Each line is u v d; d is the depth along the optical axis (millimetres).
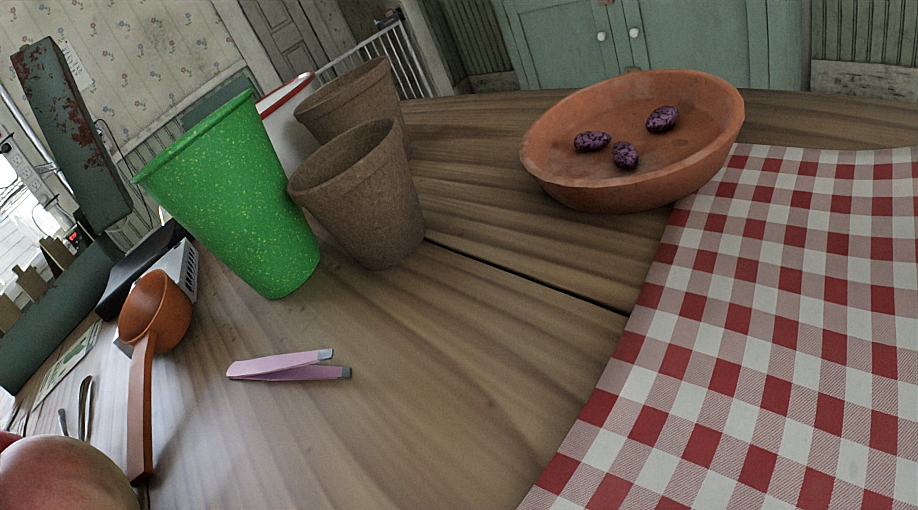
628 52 1375
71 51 1273
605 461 100
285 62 3058
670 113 185
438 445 127
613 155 181
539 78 1764
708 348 109
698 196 156
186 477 159
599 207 169
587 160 199
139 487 165
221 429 174
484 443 121
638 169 176
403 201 201
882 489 63
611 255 156
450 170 270
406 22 2383
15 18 1072
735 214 141
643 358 115
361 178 176
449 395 140
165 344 244
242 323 239
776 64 1027
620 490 93
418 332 169
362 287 212
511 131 277
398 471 125
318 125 269
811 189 131
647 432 100
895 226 102
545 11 1510
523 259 176
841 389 83
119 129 1495
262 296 253
